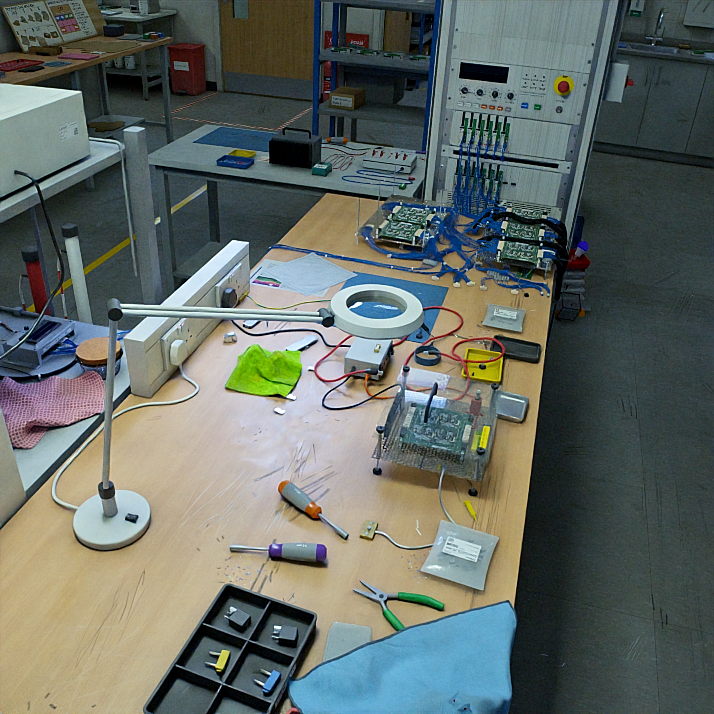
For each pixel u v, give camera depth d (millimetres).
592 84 2406
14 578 1151
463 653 1074
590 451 2768
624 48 5931
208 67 7552
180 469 1398
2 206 1201
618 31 2378
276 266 2190
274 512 1313
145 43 5162
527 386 1705
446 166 2693
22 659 1028
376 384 1681
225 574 1186
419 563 1227
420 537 1279
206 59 7512
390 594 1157
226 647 1064
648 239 4667
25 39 4704
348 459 1450
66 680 1004
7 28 4688
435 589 1181
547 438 2825
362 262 2240
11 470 1249
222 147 3221
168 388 1626
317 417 1563
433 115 2611
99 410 1534
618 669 1955
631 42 6290
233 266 1899
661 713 1844
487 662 1062
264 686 1002
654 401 3079
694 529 2431
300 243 2350
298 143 2970
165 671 1027
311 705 985
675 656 1996
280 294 2040
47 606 1110
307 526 1288
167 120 5739
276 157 3003
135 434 1482
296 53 7224
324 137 6305
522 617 2093
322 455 1456
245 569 1197
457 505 1353
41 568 1172
